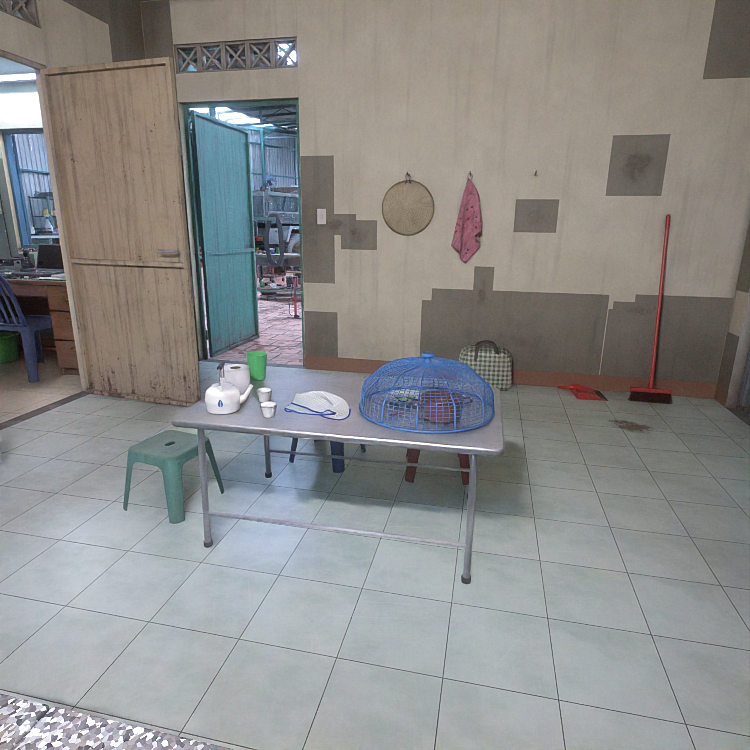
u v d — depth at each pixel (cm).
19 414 329.1
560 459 274.8
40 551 192.2
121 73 299.6
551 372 398.6
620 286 372.0
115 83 302.4
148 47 400.1
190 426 178.8
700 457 279.4
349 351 429.9
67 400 356.7
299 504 227.0
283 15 373.2
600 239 366.8
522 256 381.1
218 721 127.2
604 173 355.5
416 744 122.2
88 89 308.7
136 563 186.1
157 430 306.4
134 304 338.8
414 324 412.0
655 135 343.2
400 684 138.2
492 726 126.9
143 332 342.4
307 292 424.4
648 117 341.4
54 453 274.1
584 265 373.6
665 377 381.6
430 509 224.3
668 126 340.3
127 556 189.9
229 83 394.0
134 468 258.4
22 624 157.1
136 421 320.0
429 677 140.5
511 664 145.0
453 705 132.3
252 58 391.4
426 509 224.3
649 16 327.1
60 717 40.7
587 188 360.1
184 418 181.6
